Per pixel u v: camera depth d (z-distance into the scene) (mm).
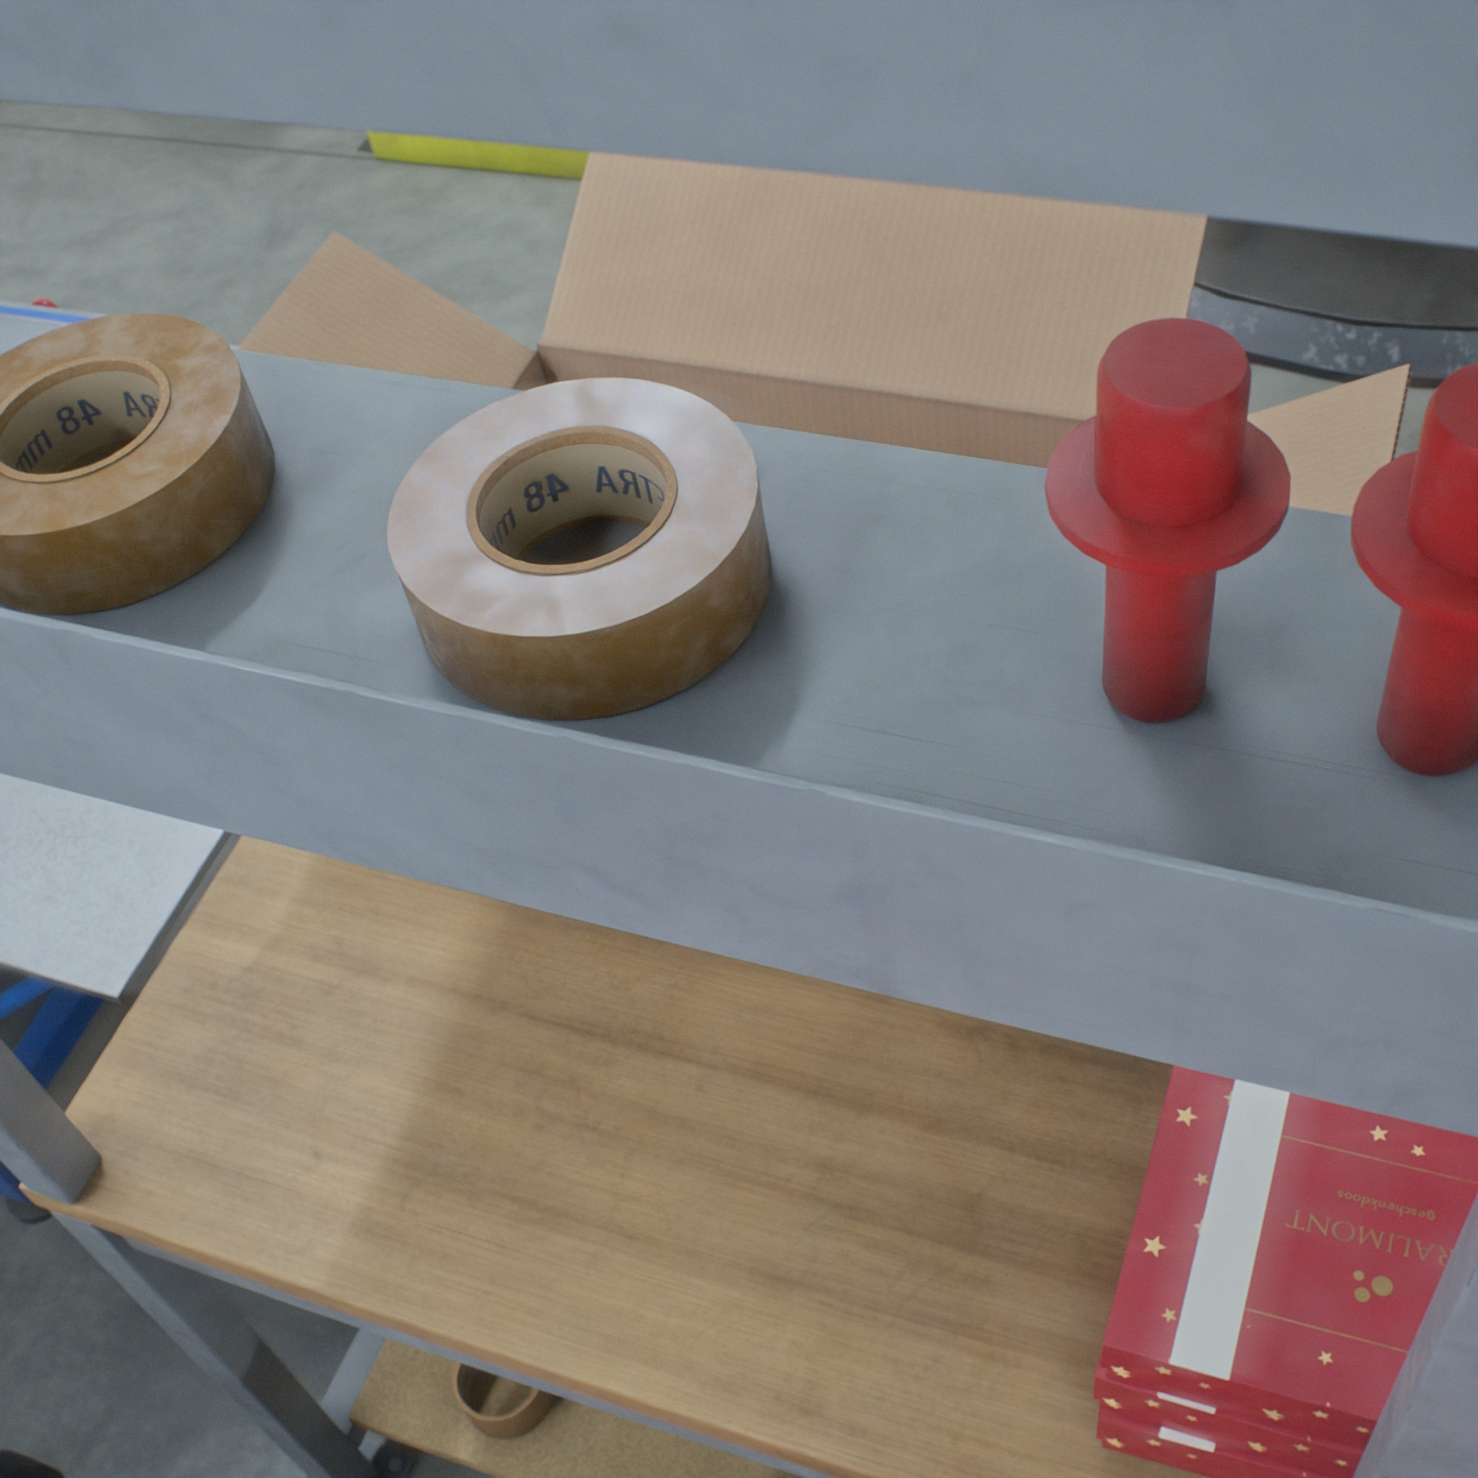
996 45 341
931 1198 1162
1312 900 506
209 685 630
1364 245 2738
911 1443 1062
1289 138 334
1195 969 552
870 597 724
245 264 3200
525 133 396
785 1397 1089
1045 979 586
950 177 367
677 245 1451
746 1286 1138
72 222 3368
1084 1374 1076
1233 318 2697
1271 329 2675
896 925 592
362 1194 1212
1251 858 622
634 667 682
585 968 1309
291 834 695
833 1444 1067
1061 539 732
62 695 675
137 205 3377
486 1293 1156
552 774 595
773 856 586
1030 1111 1193
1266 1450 960
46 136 3595
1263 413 1262
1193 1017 572
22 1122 1163
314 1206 1210
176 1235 1208
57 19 418
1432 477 539
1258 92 329
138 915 1414
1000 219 1377
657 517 696
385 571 768
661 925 647
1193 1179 975
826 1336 1111
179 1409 1850
